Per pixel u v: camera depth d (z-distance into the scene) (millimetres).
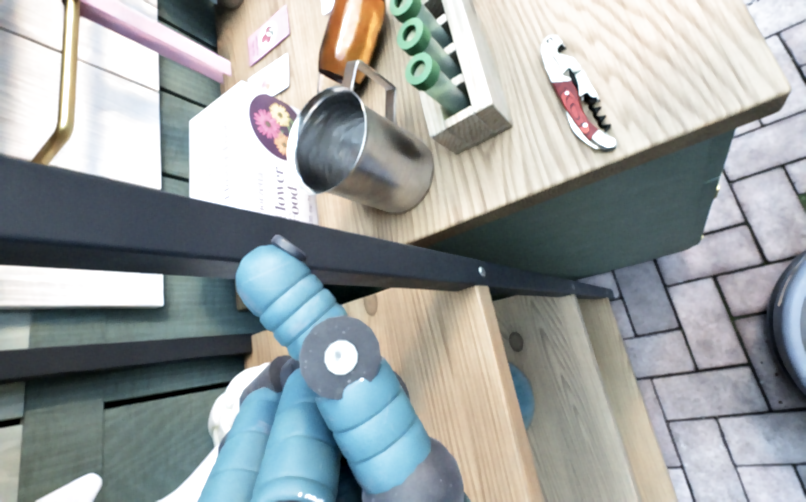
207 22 684
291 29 560
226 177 425
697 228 709
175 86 592
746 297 936
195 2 677
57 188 118
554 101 335
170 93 588
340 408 80
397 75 437
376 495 81
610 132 307
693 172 383
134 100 510
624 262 923
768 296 915
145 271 150
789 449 864
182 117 585
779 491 865
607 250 715
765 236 931
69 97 365
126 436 408
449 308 365
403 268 259
